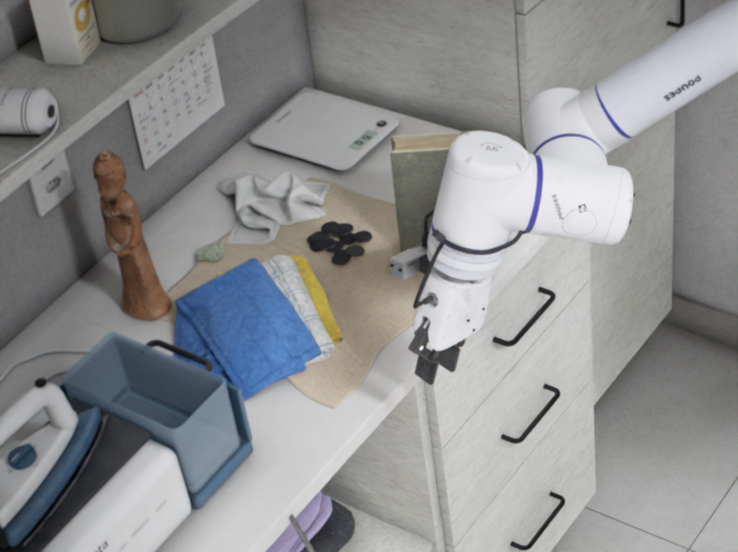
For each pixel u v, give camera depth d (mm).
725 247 3441
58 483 1913
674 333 3661
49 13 2016
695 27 1944
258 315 2269
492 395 2598
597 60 2775
